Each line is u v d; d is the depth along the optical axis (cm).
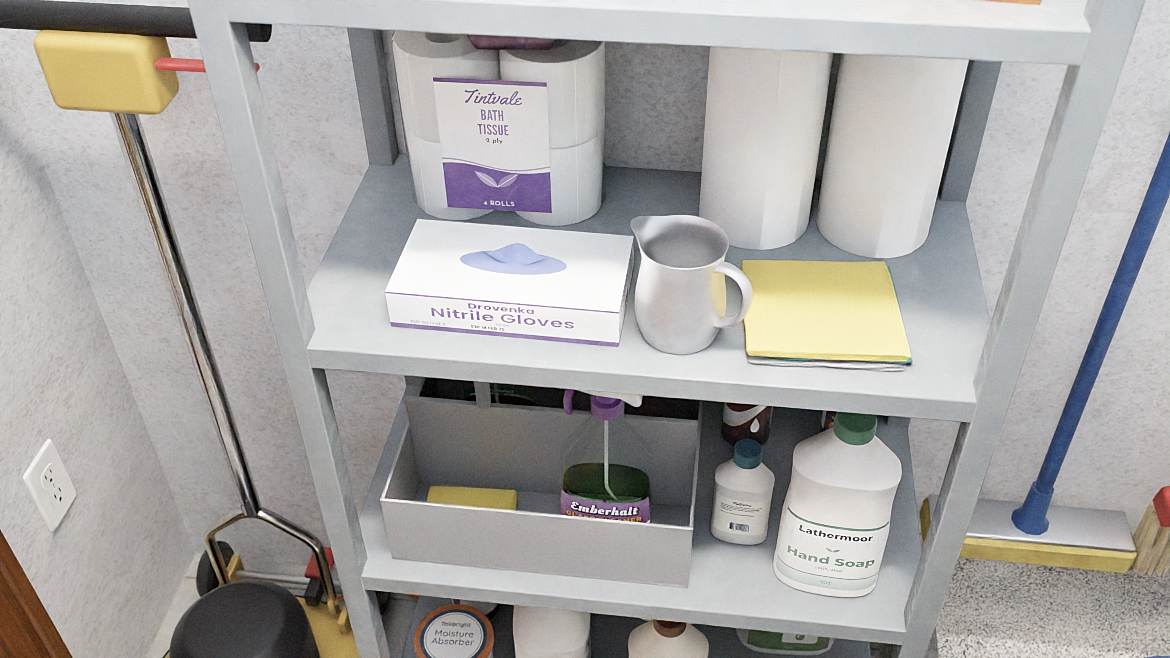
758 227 119.1
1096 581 167.7
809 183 118.5
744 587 132.9
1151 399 147.6
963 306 113.9
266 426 173.9
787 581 132.3
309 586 177.1
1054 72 119.4
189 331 138.0
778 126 110.9
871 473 118.3
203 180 143.6
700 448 149.6
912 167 112.2
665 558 129.6
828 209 120.1
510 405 134.3
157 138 140.2
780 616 129.8
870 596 131.8
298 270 106.3
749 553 136.6
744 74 108.2
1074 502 162.2
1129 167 125.7
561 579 134.0
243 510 161.0
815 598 131.6
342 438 173.4
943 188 126.9
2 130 136.5
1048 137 87.4
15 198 140.0
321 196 142.9
